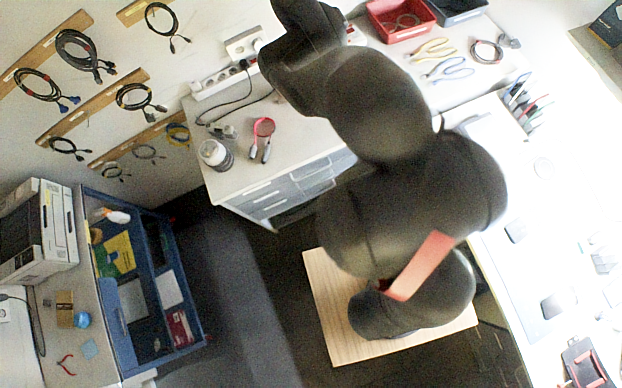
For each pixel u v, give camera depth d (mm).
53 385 975
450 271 294
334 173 1261
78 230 1141
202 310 1817
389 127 262
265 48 523
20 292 1102
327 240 291
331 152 1043
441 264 297
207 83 1125
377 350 836
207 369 1709
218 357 1718
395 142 270
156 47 902
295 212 1770
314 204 1766
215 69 1109
